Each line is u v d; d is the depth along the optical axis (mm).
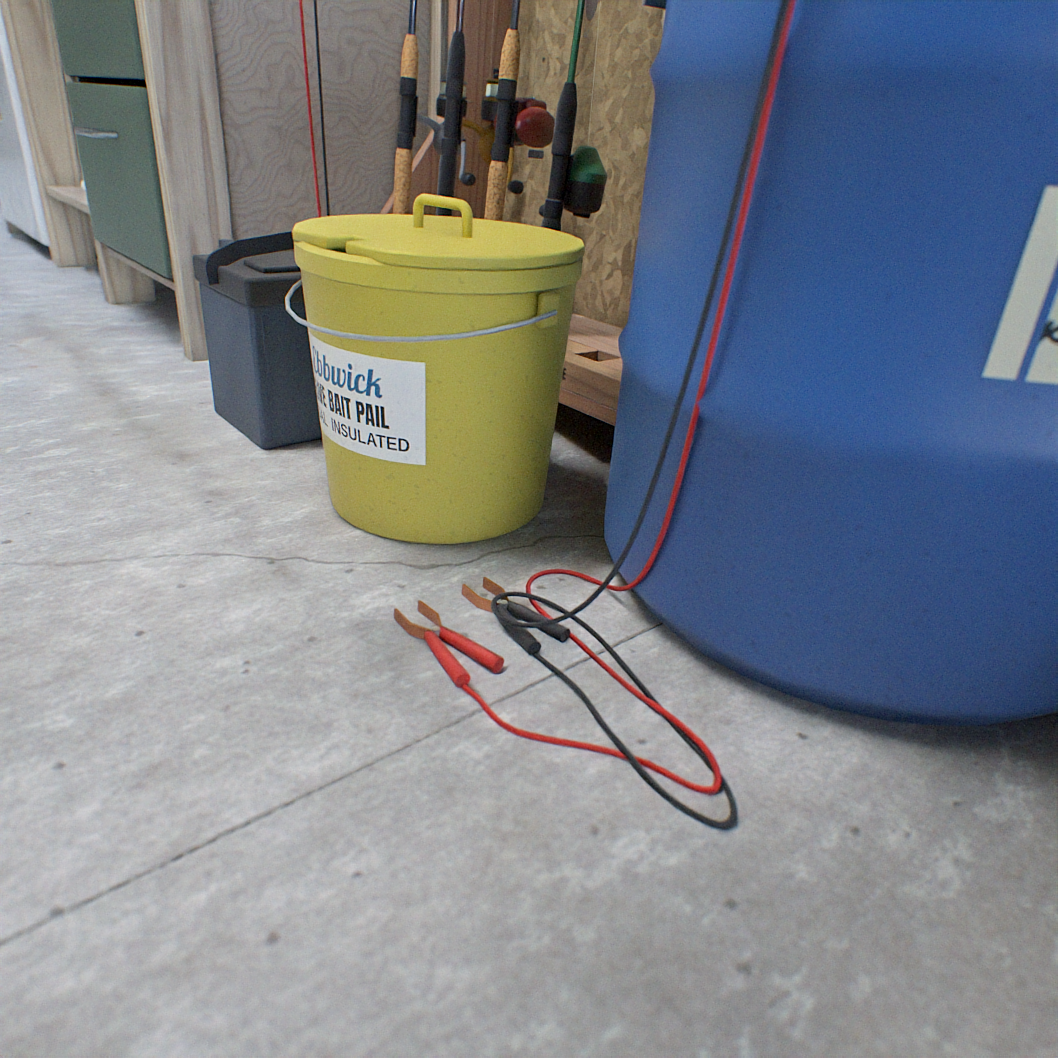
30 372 1183
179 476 894
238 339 944
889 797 523
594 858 464
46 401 1079
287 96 1257
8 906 414
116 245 1421
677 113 546
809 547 535
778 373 509
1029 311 435
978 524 491
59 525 776
